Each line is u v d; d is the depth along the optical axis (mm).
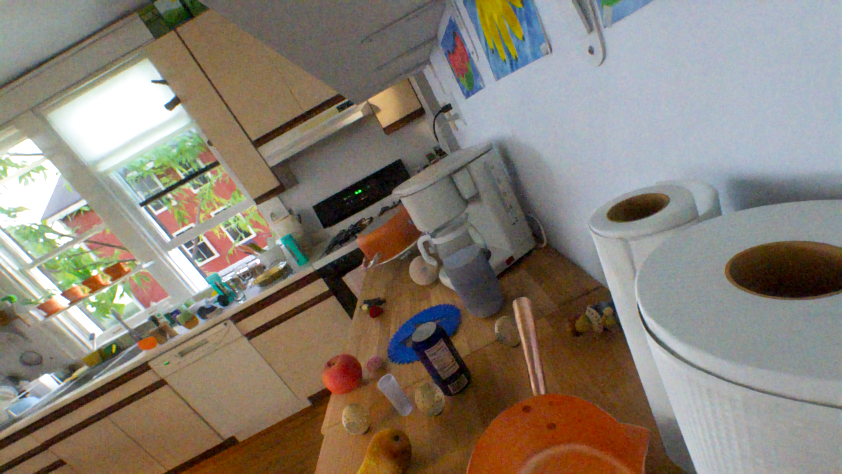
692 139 262
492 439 376
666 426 310
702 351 129
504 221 810
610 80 318
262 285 2161
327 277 2111
